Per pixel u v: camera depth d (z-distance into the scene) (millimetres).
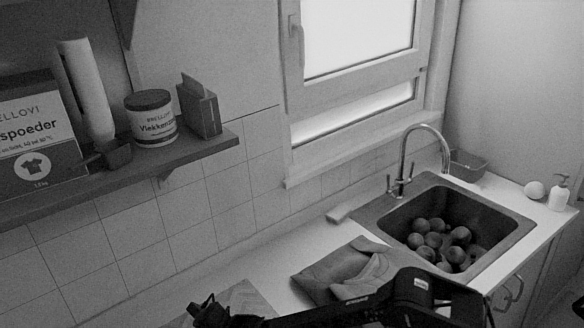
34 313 1034
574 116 1419
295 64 1272
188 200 1185
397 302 594
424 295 598
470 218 1645
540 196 1547
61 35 777
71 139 767
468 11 1600
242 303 1224
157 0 929
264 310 1197
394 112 1710
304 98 1350
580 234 1854
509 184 1675
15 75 744
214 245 1315
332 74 1412
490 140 1716
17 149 723
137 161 851
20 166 737
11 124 703
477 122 1737
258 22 1107
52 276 1025
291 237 1473
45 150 750
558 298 2099
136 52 945
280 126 1289
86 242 1044
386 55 1561
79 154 787
